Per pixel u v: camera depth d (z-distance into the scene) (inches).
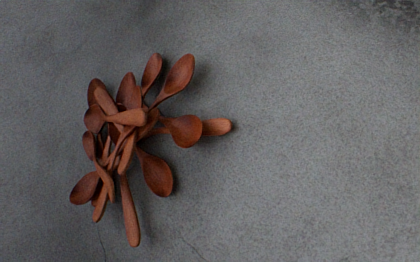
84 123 16.50
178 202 16.65
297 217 16.58
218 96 17.74
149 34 18.63
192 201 16.67
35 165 16.95
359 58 18.13
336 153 17.17
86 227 16.24
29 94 17.95
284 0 18.87
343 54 18.17
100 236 16.17
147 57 18.30
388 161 17.11
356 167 17.05
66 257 15.85
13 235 16.06
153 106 16.46
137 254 16.05
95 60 18.38
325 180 16.92
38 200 16.50
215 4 18.92
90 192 15.35
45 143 17.25
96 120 16.69
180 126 16.67
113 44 18.58
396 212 16.66
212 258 16.14
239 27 18.55
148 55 18.32
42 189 16.65
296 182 16.90
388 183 16.91
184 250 16.18
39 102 17.82
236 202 16.69
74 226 16.23
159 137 17.31
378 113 17.56
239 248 16.26
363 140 17.30
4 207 16.40
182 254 16.13
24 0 19.47
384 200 16.76
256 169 17.01
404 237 16.44
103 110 16.04
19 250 15.89
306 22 18.56
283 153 17.16
